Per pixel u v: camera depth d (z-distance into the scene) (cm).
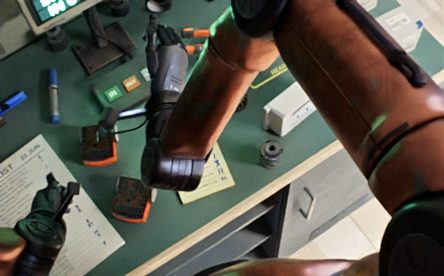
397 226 36.6
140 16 128.2
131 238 105.2
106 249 103.2
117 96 116.0
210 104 65.1
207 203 107.5
